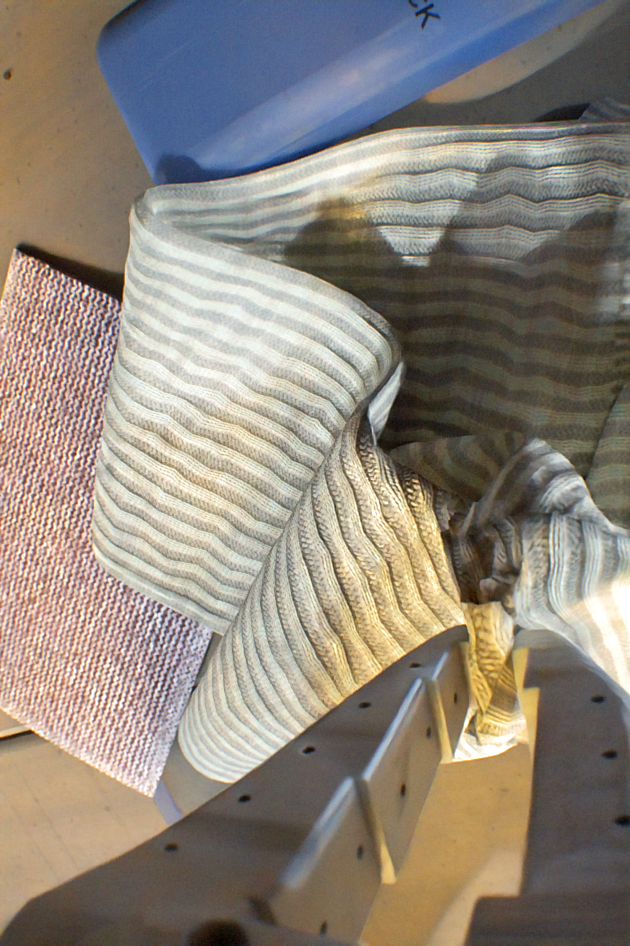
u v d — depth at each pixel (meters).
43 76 0.182
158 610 0.210
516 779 0.194
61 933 0.067
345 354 0.167
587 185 0.132
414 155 0.156
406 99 0.147
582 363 0.140
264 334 0.166
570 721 0.090
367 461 0.136
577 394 0.142
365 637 0.140
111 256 0.190
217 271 0.152
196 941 0.058
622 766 0.081
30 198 0.193
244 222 0.159
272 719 0.160
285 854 0.079
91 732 0.233
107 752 0.233
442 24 0.127
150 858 0.081
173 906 0.061
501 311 0.153
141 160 0.180
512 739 0.124
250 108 0.141
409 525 0.131
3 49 0.184
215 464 0.181
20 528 0.218
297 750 0.096
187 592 0.198
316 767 0.092
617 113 0.141
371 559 0.137
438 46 0.130
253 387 0.173
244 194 0.151
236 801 0.089
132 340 0.166
